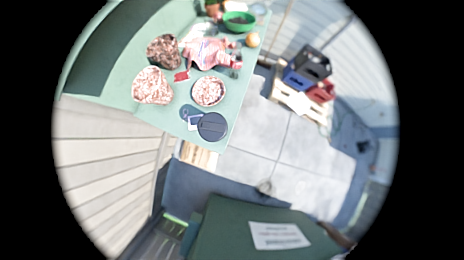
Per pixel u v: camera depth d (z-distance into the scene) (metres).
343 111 1.255
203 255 0.316
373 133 1.118
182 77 0.392
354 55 0.465
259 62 1.228
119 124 0.368
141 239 0.547
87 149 0.204
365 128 1.227
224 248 0.397
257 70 1.291
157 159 0.841
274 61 1.304
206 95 0.381
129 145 0.473
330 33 0.473
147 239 0.614
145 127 0.589
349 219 1.066
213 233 0.506
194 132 0.380
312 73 0.803
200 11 0.417
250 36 0.335
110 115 0.271
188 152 1.105
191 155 1.105
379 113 0.677
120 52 0.191
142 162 0.632
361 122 1.209
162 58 0.282
